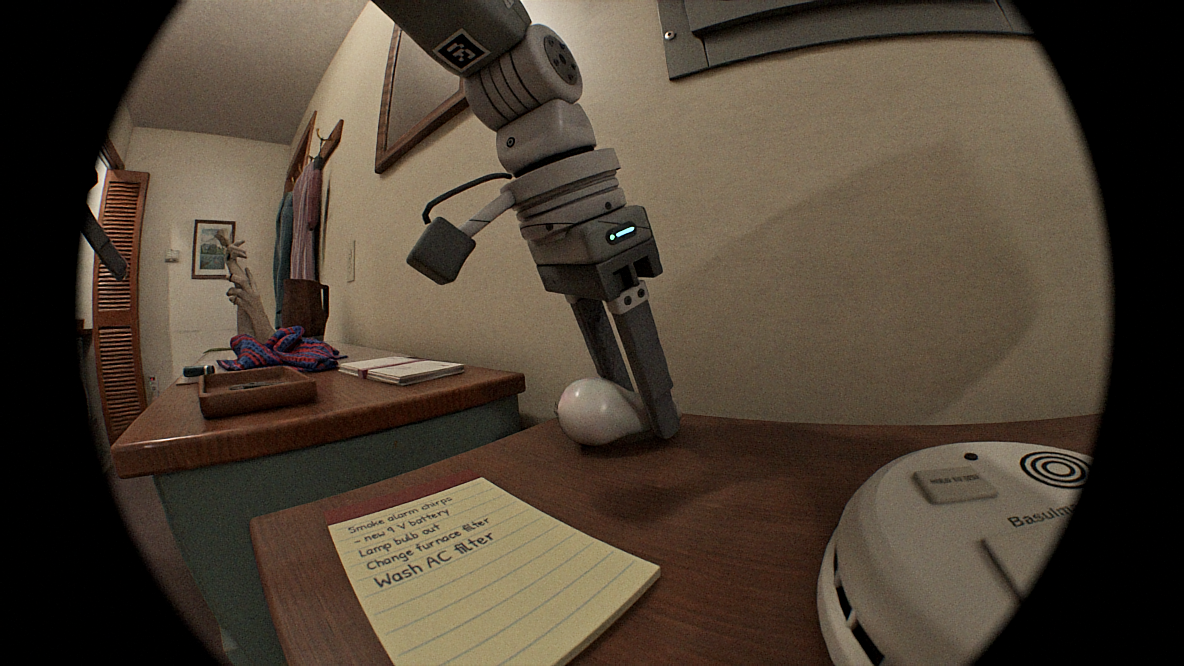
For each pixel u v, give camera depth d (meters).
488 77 0.153
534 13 0.418
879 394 0.218
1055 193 0.114
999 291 0.157
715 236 0.295
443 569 0.095
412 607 0.074
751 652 0.060
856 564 0.056
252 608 0.128
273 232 2.119
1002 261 0.154
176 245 1.416
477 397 0.336
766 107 0.259
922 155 0.187
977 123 0.152
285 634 0.050
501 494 0.153
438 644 0.062
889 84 0.193
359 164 0.828
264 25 0.918
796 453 0.182
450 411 0.309
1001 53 0.119
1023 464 0.054
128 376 0.986
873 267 0.220
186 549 0.102
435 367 0.378
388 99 0.676
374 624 0.064
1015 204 0.141
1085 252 0.099
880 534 0.058
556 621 0.076
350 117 0.941
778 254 0.265
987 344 0.164
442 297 0.543
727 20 0.253
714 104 0.286
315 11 0.994
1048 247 0.125
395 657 0.054
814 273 0.248
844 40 0.205
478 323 0.488
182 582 0.418
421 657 0.056
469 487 0.159
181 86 0.940
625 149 0.343
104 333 0.836
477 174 0.485
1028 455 0.057
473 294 0.493
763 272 0.273
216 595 0.108
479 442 0.351
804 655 0.054
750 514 0.130
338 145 1.009
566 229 0.172
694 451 0.207
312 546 0.096
